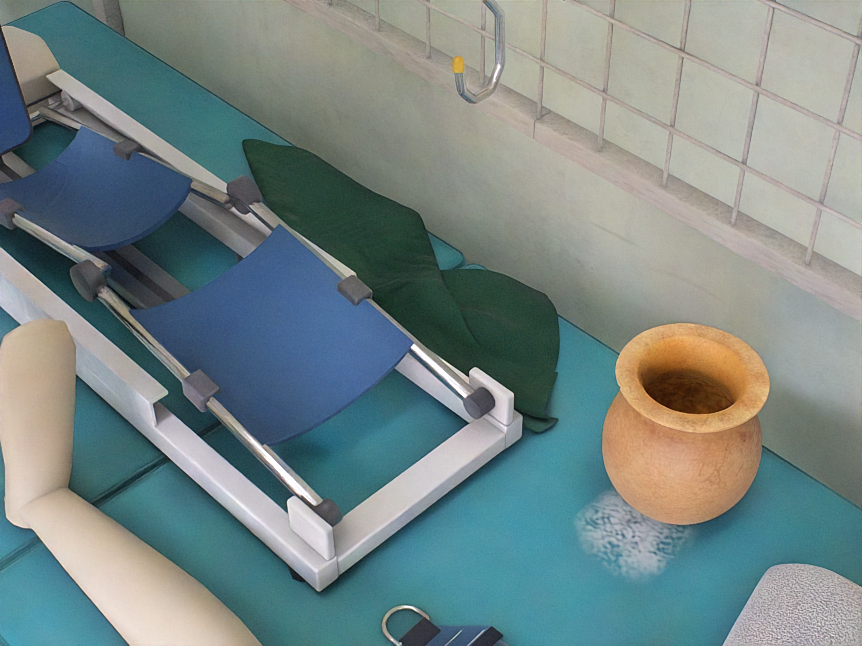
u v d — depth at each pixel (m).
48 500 1.378
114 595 1.287
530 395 1.540
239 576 1.385
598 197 1.744
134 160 1.726
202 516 1.443
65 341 1.362
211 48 2.287
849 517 1.432
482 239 1.980
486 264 2.005
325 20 1.931
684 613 1.346
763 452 1.501
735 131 1.516
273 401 1.453
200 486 1.473
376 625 1.340
